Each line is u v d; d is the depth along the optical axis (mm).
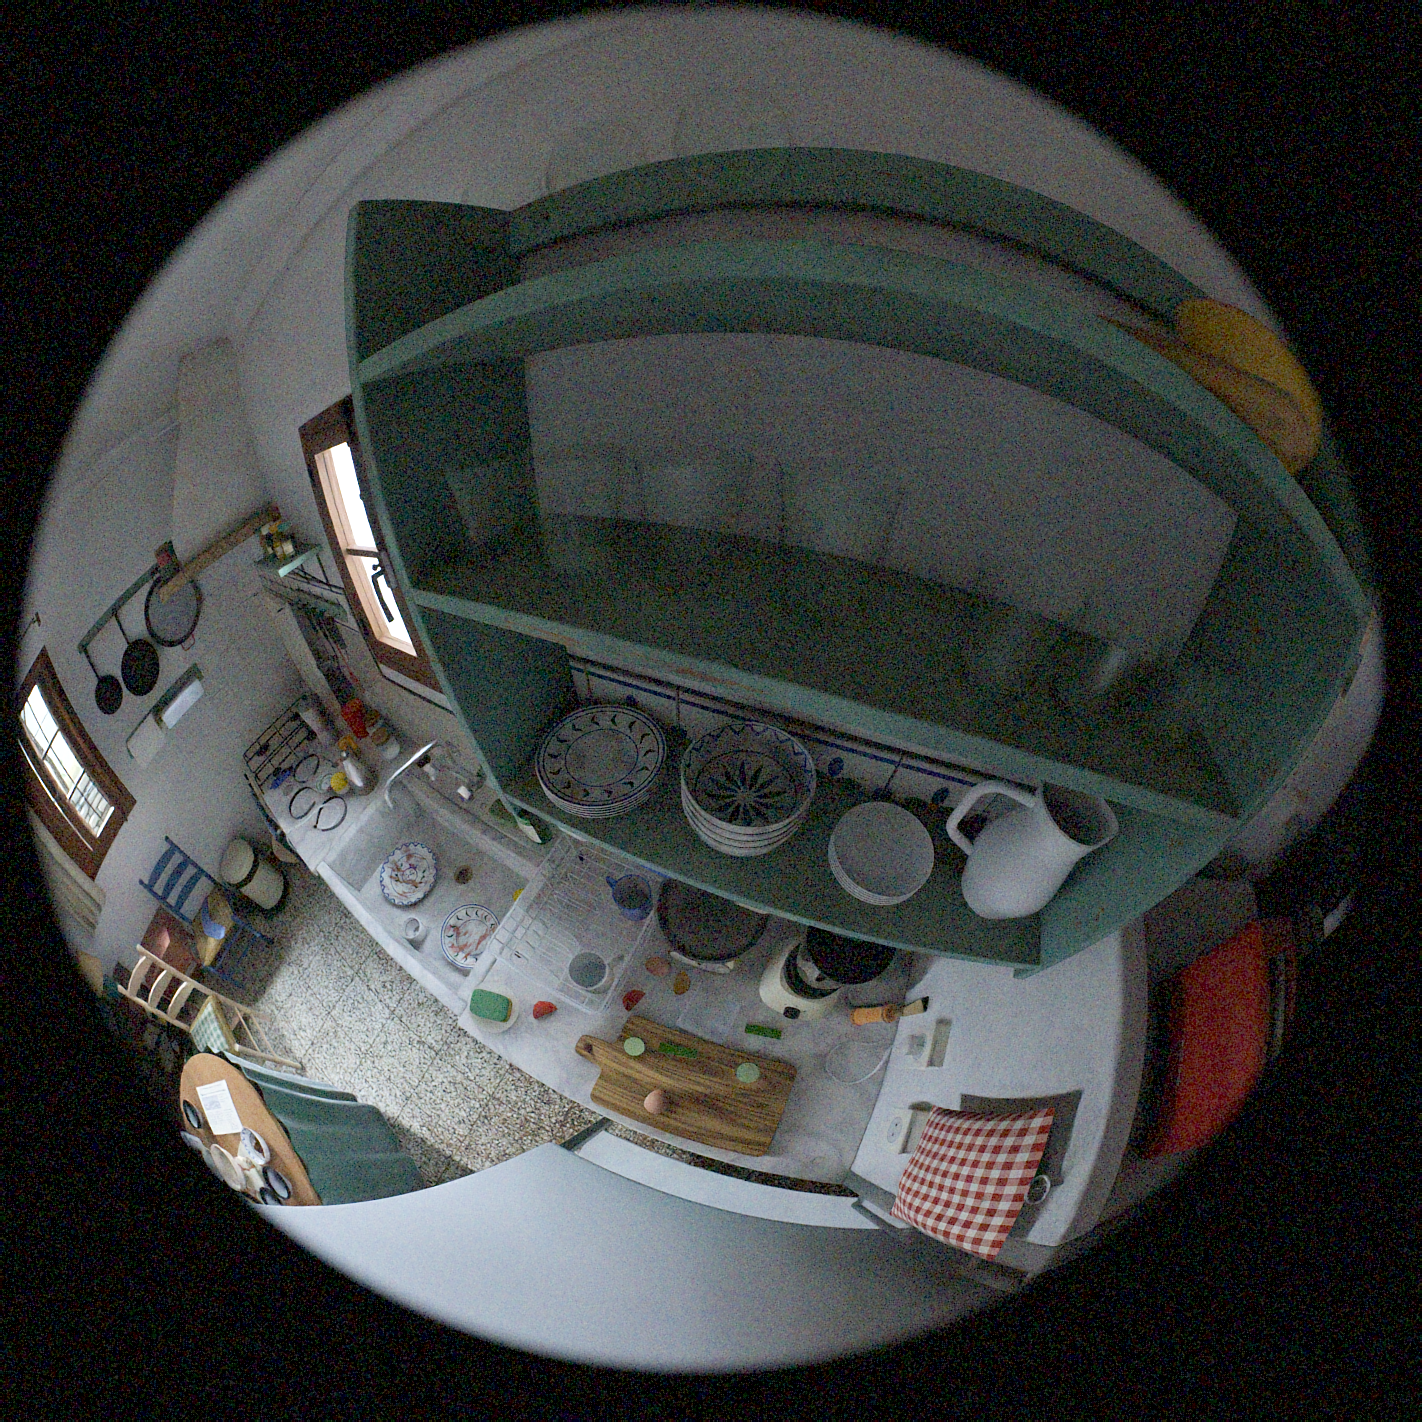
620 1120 514
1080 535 247
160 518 599
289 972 1100
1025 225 94
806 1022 685
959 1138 205
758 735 488
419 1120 794
